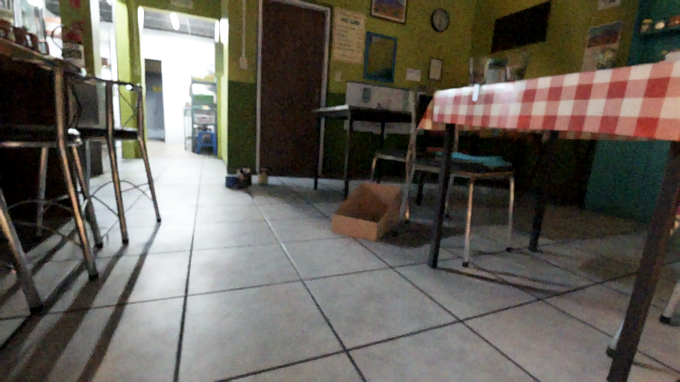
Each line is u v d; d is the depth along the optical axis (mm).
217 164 4307
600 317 1007
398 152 2045
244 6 3203
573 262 1487
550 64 3446
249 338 807
